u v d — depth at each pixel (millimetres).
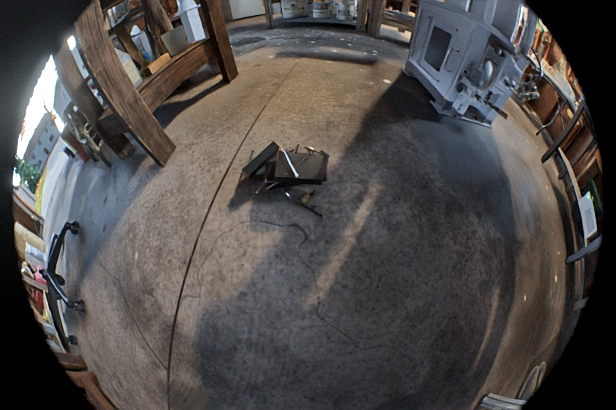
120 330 255
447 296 314
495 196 419
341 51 866
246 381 250
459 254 354
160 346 264
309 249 382
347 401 224
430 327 287
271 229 404
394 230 393
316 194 438
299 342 298
